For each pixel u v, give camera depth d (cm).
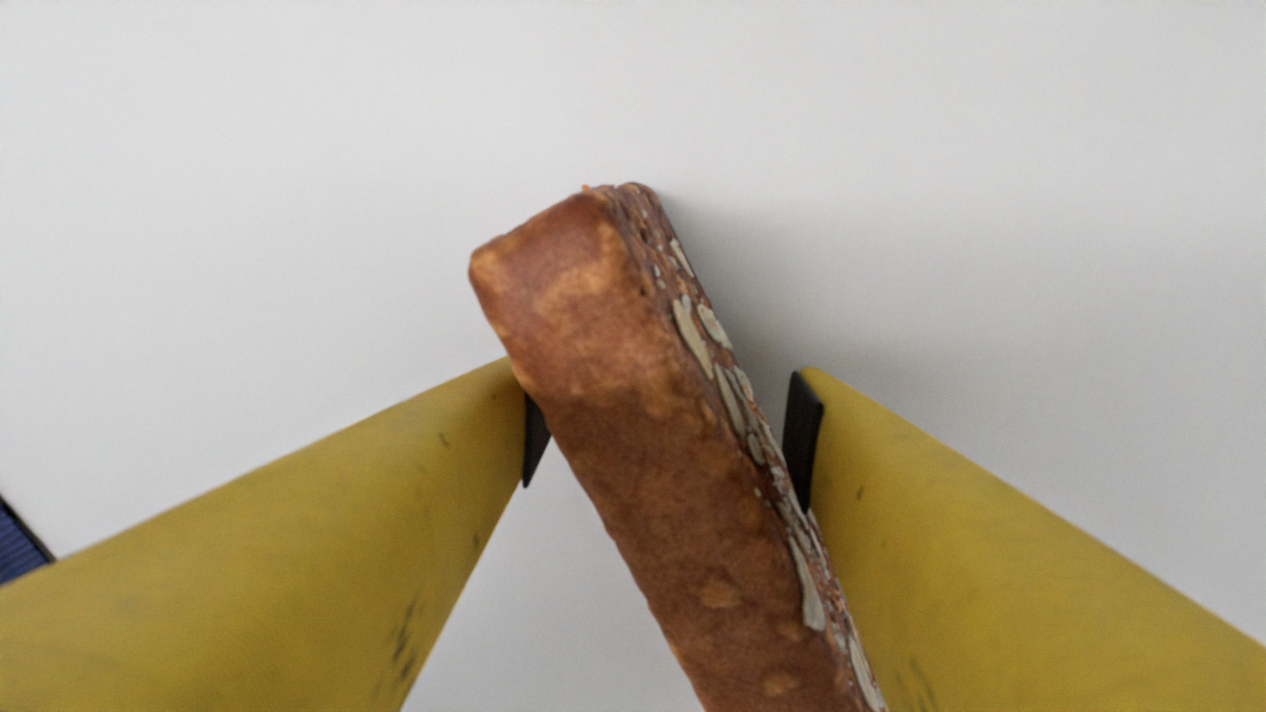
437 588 6.1
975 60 12.8
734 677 8.8
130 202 14.4
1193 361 13.8
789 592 8.6
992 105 12.9
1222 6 12.3
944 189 13.3
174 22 13.5
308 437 15.5
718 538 8.4
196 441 15.7
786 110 13.2
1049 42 12.6
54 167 14.4
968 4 12.5
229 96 13.8
